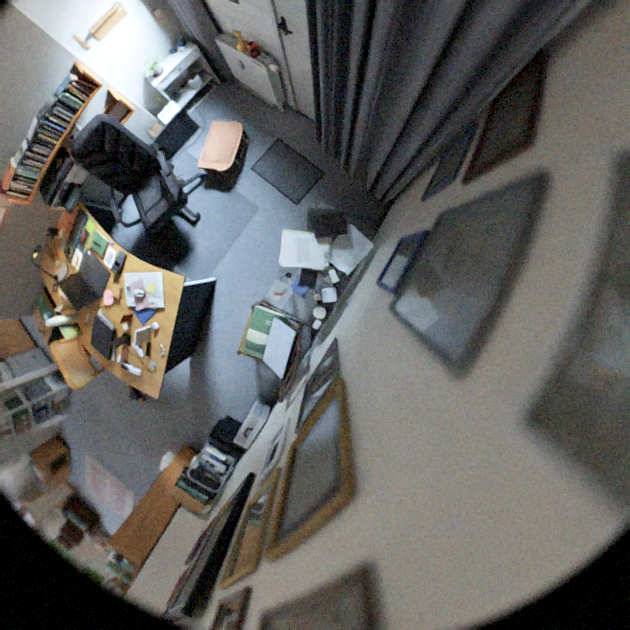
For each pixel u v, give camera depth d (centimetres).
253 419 187.1
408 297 65.9
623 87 15.6
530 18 36.3
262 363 222.4
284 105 230.9
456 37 55.2
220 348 222.8
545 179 29.9
